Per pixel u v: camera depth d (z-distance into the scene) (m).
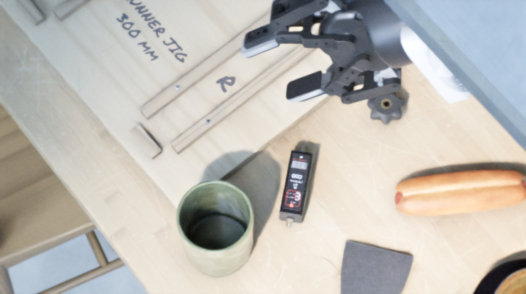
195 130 1.442
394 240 1.419
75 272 2.401
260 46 1.116
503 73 0.298
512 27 0.294
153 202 1.439
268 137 1.449
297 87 1.172
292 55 1.478
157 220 1.431
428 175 1.426
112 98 1.470
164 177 1.431
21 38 1.522
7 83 1.499
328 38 1.090
